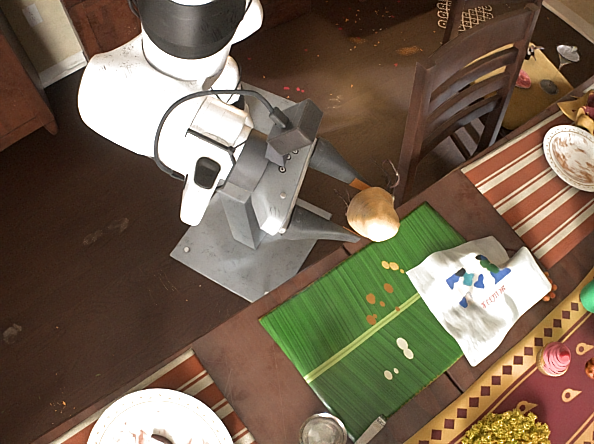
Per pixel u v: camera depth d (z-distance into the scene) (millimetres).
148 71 414
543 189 936
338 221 1748
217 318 1554
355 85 2099
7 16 1677
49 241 1672
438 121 1042
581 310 804
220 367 746
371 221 417
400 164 1077
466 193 925
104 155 1878
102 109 394
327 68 2151
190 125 412
